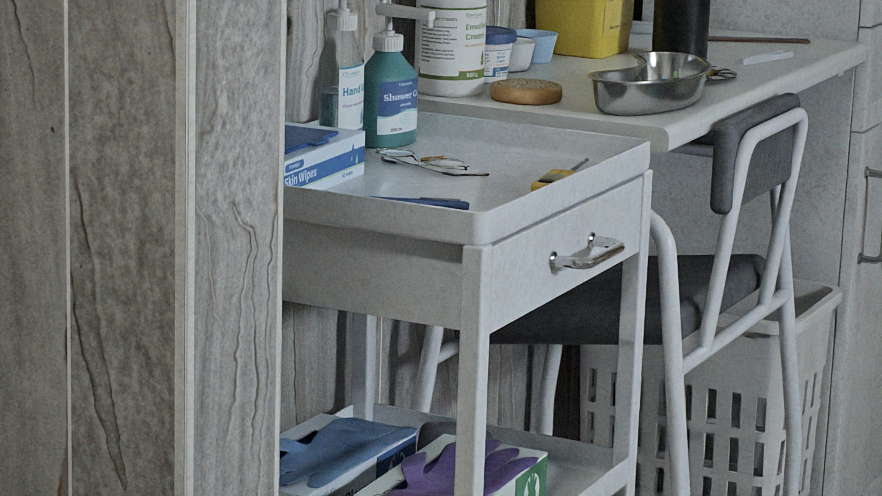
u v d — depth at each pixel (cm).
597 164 220.5
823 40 309.7
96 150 133.8
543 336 262.2
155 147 131.8
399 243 204.3
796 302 318.3
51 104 134.6
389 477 221.4
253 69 136.4
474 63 254.7
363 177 225.0
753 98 265.6
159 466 136.5
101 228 134.8
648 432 308.5
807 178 317.4
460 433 202.9
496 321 203.2
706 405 303.5
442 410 283.6
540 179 219.1
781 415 300.5
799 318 298.0
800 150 271.9
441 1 252.2
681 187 326.5
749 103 264.3
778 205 274.5
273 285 142.3
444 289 203.2
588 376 316.4
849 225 316.1
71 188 135.2
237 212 137.0
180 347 133.8
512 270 205.0
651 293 264.7
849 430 328.1
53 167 135.5
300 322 246.3
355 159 224.1
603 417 311.2
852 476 336.3
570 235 216.7
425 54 254.4
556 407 318.9
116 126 132.8
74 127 134.2
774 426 300.5
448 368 283.5
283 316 242.6
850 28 310.1
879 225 330.4
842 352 320.5
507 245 203.2
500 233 201.2
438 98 254.2
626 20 290.7
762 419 323.6
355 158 224.0
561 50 288.2
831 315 319.9
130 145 132.6
